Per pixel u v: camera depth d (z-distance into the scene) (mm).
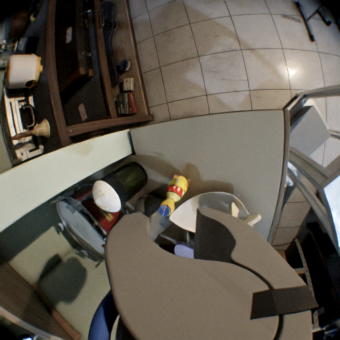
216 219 89
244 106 825
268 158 224
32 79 308
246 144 230
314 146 546
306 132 541
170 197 255
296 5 283
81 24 417
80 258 512
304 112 513
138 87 925
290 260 1169
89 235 380
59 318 221
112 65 854
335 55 349
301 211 934
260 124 207
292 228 1025
